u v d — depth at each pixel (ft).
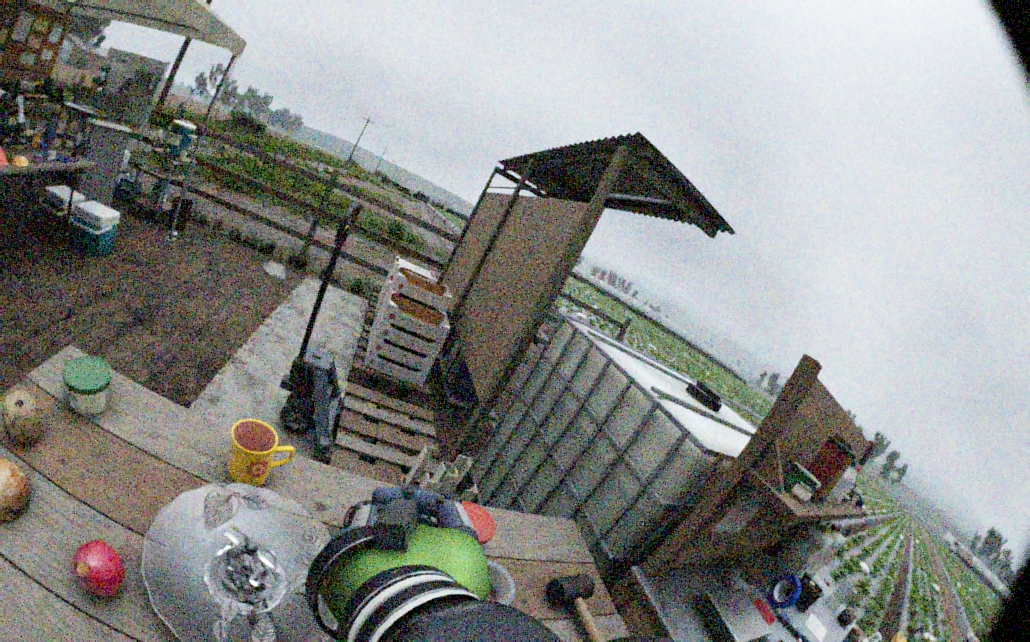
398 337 8.174
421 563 0.445
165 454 1.620
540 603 2.013
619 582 2.540
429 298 9.175
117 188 10.117
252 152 11.587
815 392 2.128
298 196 26.912
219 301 8.093
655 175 5.268
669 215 7.301
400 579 0.381
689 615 2.064
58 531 0.796
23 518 0.678
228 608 1.075
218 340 6.770
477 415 6.227
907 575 9.461
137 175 8.828
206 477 1.688
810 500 1.998
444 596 0.364
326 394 5.447
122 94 8.575
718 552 2.768
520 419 5.080
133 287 6.301
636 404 3.359
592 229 5.373
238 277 9.819
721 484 2.232
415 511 0.546
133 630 0.731
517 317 6.595
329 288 12.861
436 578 0.396
